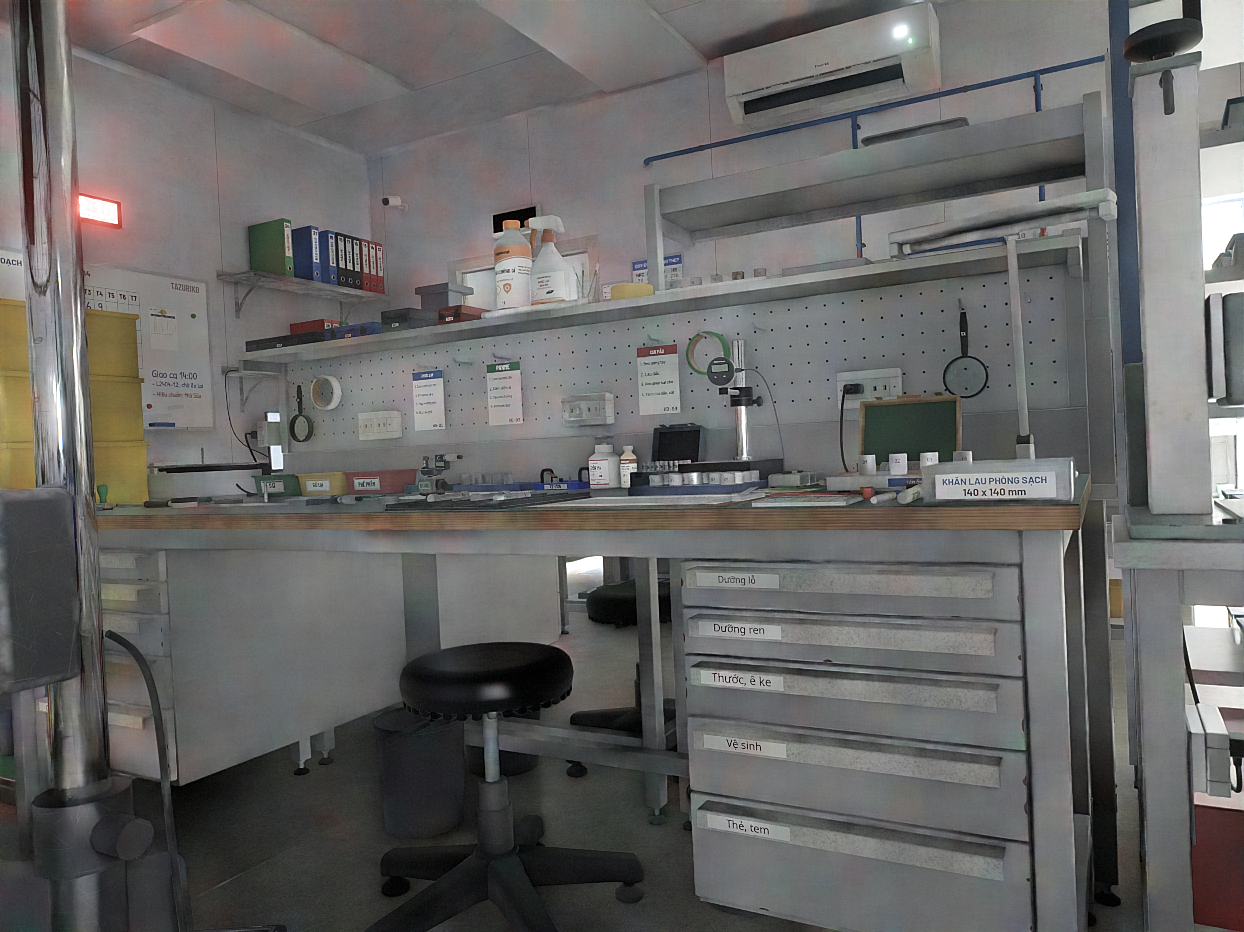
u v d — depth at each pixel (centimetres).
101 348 218.6
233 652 185.2
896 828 105.7
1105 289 159.5
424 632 244.8
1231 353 97.4
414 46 429.4
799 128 435.8
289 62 432.9
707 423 193.4
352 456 243.2
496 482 214.9
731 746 111.8
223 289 481.5
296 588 200.1
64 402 61.9
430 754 204.9
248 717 187.9
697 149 460.9
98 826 61.1
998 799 100.2
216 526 159.6
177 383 454.5
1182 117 99.1
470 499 144.5
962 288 167.5
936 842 101.9
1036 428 161.5
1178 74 99.1
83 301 63.7
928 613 103.1
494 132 530.1
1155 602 92.0
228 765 183.3
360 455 241.7
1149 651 92.4
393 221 570.3
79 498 62.4
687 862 187.7
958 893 102.6
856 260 162.6
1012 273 146.6
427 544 138.7
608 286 495.9
